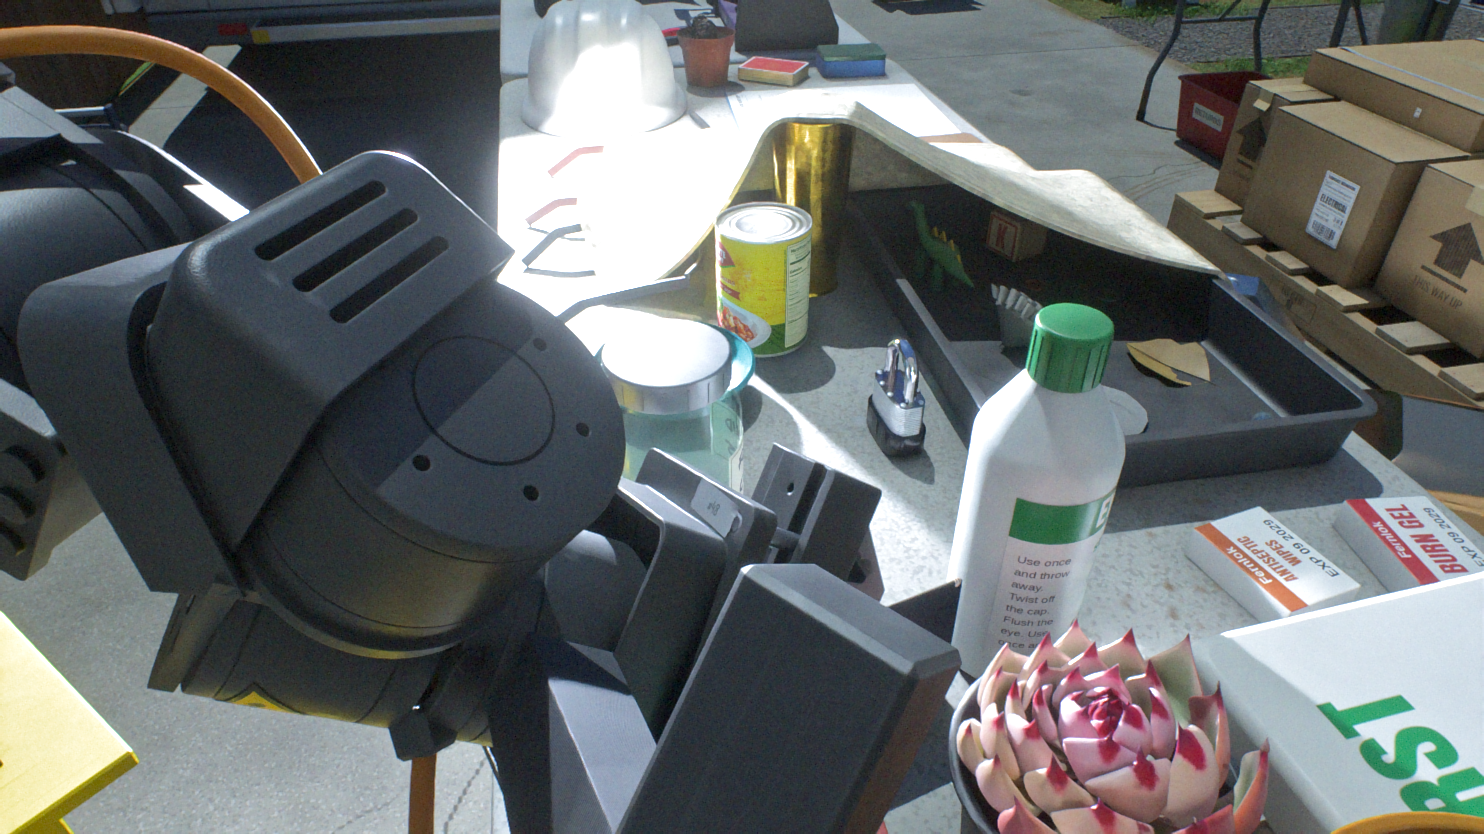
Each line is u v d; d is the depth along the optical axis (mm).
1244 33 4493
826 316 806
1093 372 392
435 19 3405
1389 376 1969
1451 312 1924
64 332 142
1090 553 437
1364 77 2211
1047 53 4211
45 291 145
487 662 204
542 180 1061
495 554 150
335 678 192
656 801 136
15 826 450
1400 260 2026
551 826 162
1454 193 1885
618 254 855
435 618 168
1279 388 685
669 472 265
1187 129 3244
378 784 1262
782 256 702
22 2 3120
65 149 201
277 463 145
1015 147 3235
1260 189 2336
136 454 151
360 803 1239
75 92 3393
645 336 526
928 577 553
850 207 872
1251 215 2378
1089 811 310
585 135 1169
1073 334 384
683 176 847
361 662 192
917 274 851
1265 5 3297
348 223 153
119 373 142
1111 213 823
